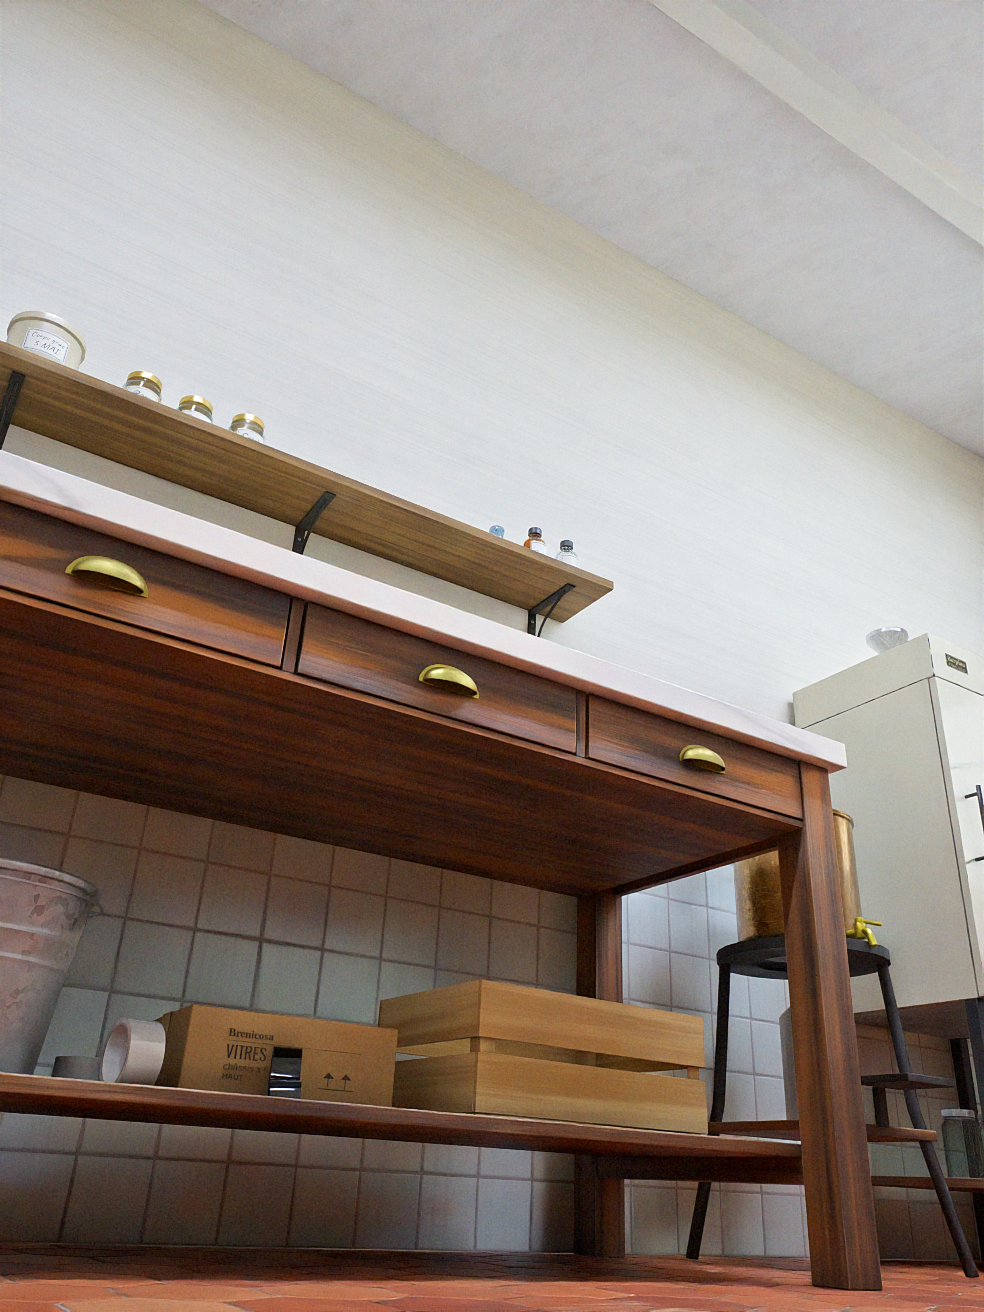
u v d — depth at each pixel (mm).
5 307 2210
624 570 2962
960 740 2664
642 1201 2254
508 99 3085
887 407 4158
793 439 3696
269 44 2963
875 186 3289
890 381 4062
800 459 3673
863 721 2869
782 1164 1719
